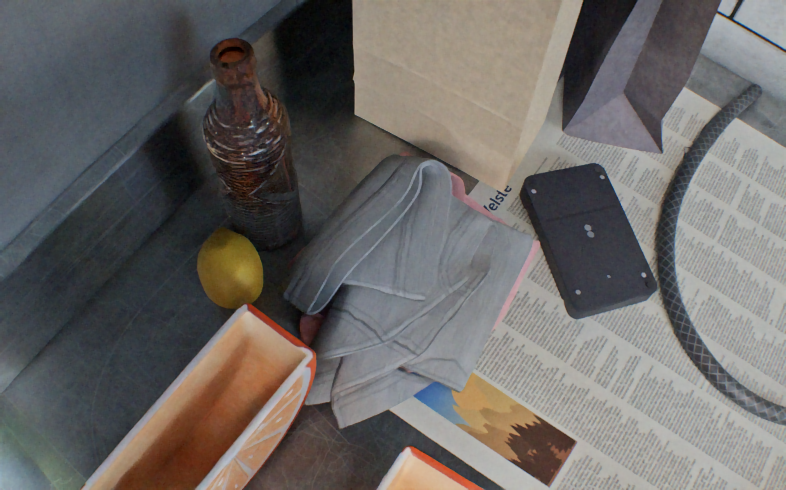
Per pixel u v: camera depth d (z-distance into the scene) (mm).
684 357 522
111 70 434
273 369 467
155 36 452
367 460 476
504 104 501
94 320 516
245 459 419
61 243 457
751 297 550
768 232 583
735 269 563
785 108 660
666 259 548
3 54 349
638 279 534
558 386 507
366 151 604
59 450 464
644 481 473
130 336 511
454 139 570
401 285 495
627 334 530
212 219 564
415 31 495
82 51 402
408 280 497
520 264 520
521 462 478
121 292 528
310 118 619
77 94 419
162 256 546
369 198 538
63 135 428
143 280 534
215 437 471
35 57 371
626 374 514
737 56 675
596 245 546
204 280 497
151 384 494
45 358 498
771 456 483
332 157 599
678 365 518
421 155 605
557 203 562
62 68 395
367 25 516
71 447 466
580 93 593
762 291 553
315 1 567
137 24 431
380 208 530
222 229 526
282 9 548
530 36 435
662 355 522
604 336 528
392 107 584
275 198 490
